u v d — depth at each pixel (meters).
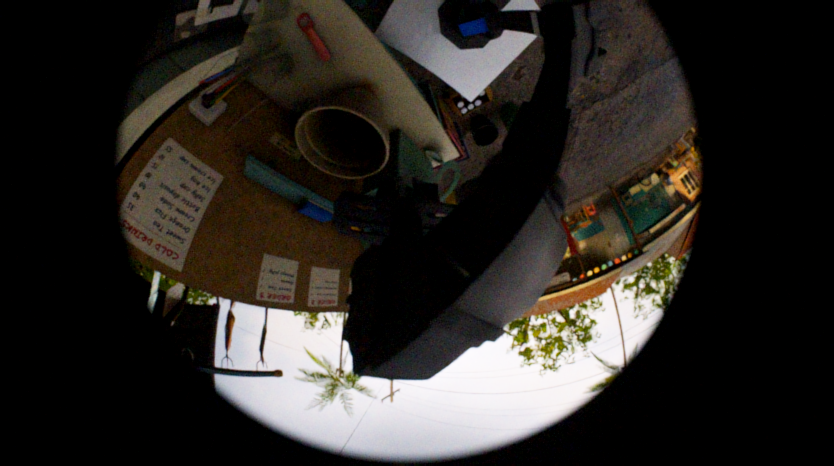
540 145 0.051
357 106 0.294
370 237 0.155
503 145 0.062
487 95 1.122
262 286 0.238
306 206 0.371
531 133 0.056
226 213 0.235
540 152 0.050
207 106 0.208
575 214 4.273
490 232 0.053
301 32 0.287
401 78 0.424
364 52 0.358
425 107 0.502
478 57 0.457
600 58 0.082
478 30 0.302
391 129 0.575
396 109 0.509
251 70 0.311
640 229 2.068
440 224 0.074
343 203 0.142
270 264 0.283
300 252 0.369
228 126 0.285
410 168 0.526
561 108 0.052
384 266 0.091
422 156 0.652
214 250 0.179
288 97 0.439
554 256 0.050
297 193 0.367
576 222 4.005
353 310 0.059
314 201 0.398
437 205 0.142
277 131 0.433
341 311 0.372
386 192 0.170
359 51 0.354
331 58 0.361
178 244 0.108
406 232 0.111
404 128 0.572
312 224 0.442
